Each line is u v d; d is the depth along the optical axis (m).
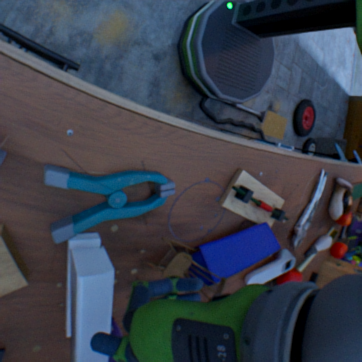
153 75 1.183
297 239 0.460
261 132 1.714
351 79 3.374
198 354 0.065
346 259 0.678
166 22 1.258
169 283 0.153
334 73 2.865
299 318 0.065
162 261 0.220
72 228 0.161
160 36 1.227
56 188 0.174
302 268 0.492
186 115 1.307
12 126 0.154
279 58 1.989
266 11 1.101
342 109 3.048
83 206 0.189
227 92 1.197
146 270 0.221
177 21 1.309
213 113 1.415
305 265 0.504
